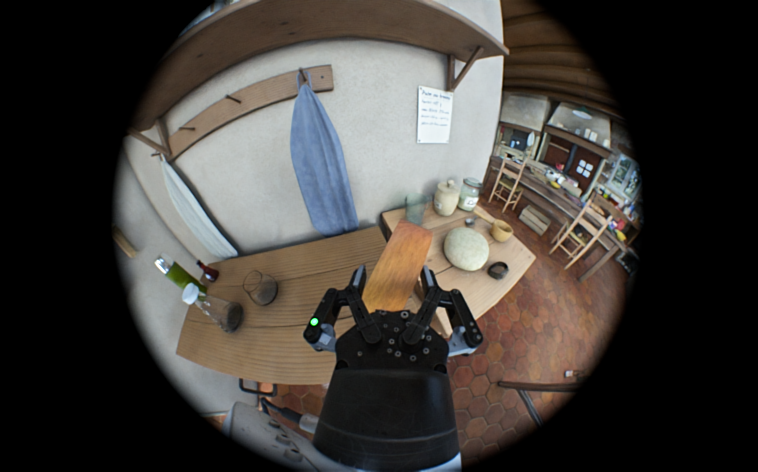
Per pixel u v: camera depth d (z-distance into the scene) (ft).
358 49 0.783
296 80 0.778
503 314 2.335
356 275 0.475
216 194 1.069
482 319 2.429
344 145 1.382
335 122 1.205
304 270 1.282
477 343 0.184
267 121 0.946
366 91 1.092
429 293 0.364
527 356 1.194
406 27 0.522
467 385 1.279
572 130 2.850
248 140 0.962
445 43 0.662
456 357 1.876
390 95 1.173
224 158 0.924
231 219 1.332
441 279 1.147
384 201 2.007
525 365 1.047
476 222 1.717
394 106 1.260
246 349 0.549
